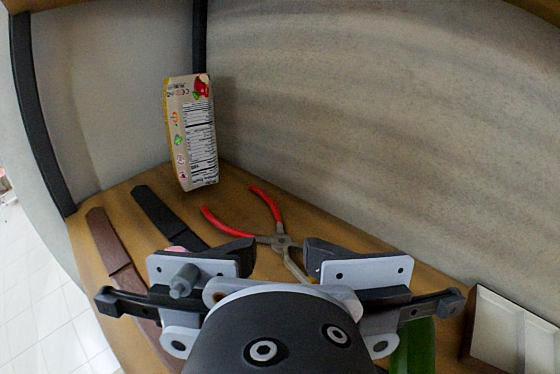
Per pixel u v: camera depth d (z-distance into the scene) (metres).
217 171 0.390
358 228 0.350
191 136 0.326
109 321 0.181
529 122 0.136
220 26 0.345
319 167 0.352
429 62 0.189
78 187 0.338
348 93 0.270
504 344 0.158
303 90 0.310
